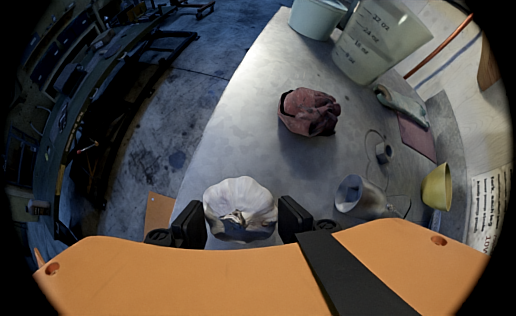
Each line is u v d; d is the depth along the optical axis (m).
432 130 0.254
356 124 0.181
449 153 0.175
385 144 0.162
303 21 0.196
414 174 0.184
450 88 0.158
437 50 0.149
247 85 0.169
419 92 0.318
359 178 0.121
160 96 1.095
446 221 0.129
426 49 0.230
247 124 0.155
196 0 1.708
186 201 0.126
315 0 0.145
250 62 0.180
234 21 1.531
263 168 0.145
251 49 0.189
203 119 1.096
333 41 0.239
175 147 1.008
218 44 1.349
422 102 0.284
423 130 0.230
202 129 1.074
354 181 0.131
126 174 0.885
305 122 0.128
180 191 0.128
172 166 0.970
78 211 0.653
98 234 0.669
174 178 0.951
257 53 0.188
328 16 0.167
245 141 0.150
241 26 1.506
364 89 0.208
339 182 0.153
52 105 0.728
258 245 0.125
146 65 1.166
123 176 0.875
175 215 0.121
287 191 0.143
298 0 0.167
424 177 0.190
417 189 0.177
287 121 0.141
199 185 0.132
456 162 0.144
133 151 0.941
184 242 0.056
